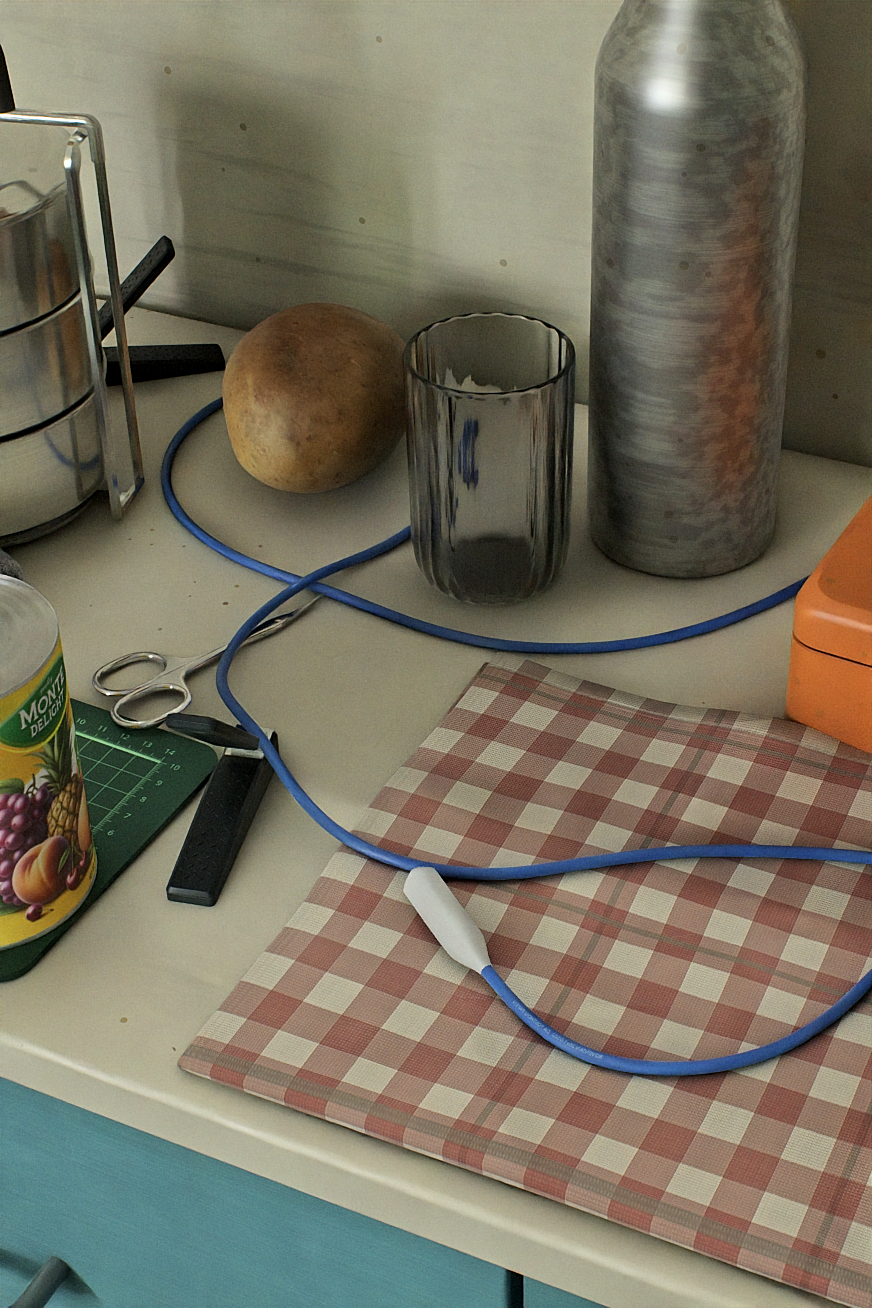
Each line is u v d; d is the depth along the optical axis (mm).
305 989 695
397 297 1019
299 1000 691
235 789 766
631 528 871
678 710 800
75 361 883
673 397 827
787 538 901
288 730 810
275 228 1028
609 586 877
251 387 896
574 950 705
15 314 846
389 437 909
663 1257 616
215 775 771
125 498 931
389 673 836
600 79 780
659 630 853
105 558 903
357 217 1004
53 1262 769
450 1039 677
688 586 876
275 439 893
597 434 864
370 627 860
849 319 921
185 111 1013
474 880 732
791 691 781
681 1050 669
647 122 766
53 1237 764
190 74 1000
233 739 735
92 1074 679
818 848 735
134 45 1005
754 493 863
